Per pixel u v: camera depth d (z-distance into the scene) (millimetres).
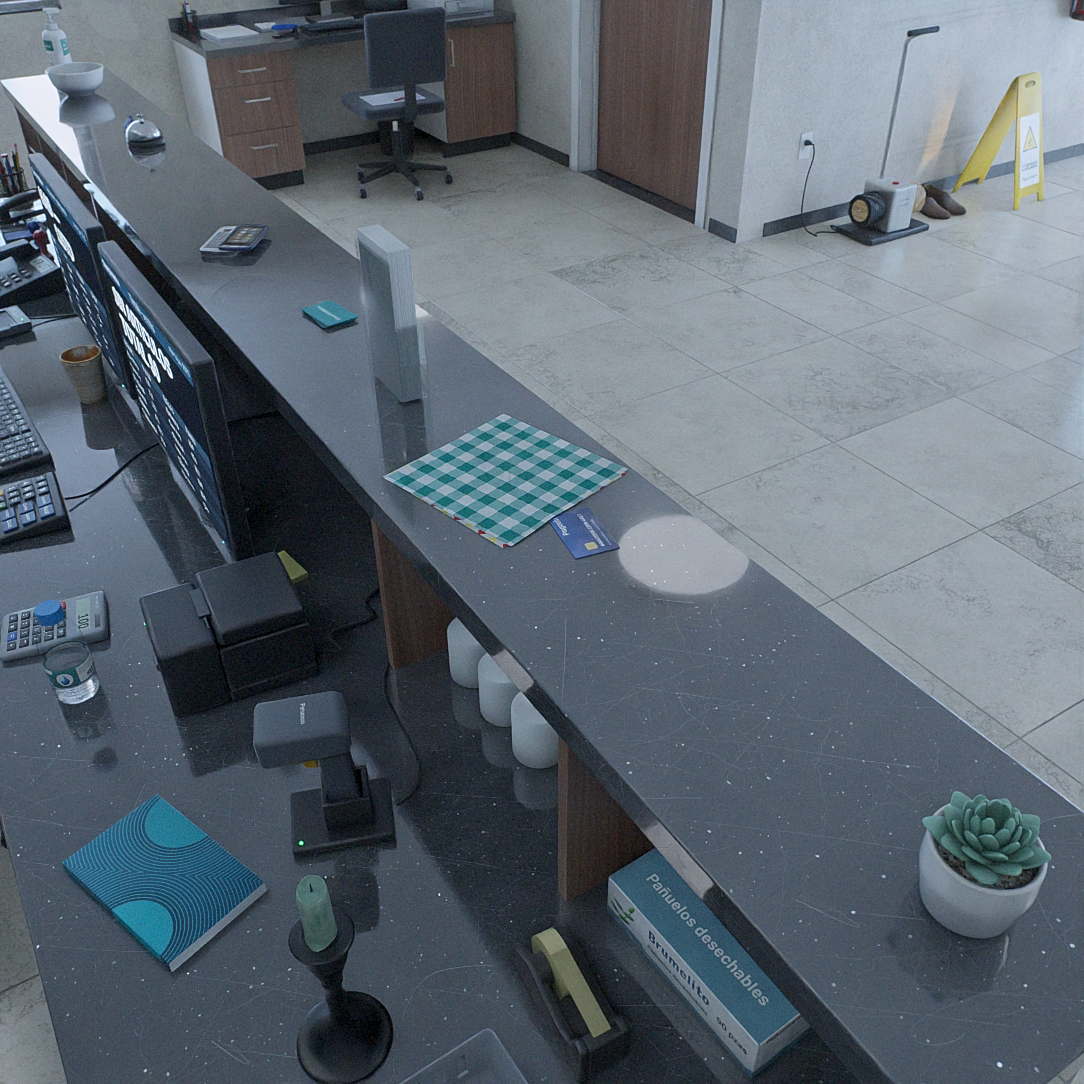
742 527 3095
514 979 1078
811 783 876
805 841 828
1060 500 3195
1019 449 3439
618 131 5674
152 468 1890
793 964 742
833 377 3864
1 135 5348
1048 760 2354
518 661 1002
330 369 1502
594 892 1161
